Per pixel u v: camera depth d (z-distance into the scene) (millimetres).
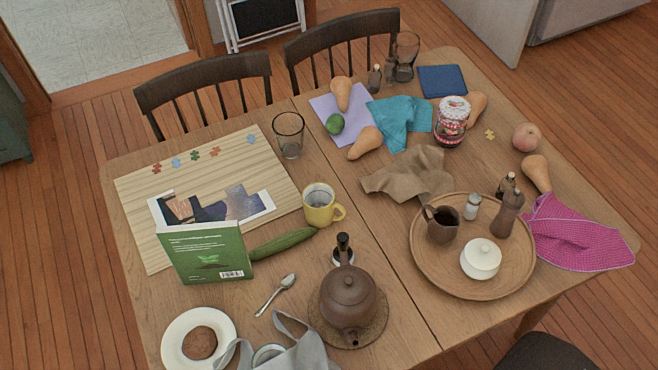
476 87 1685
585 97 2696
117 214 1425
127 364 1936
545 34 2759
